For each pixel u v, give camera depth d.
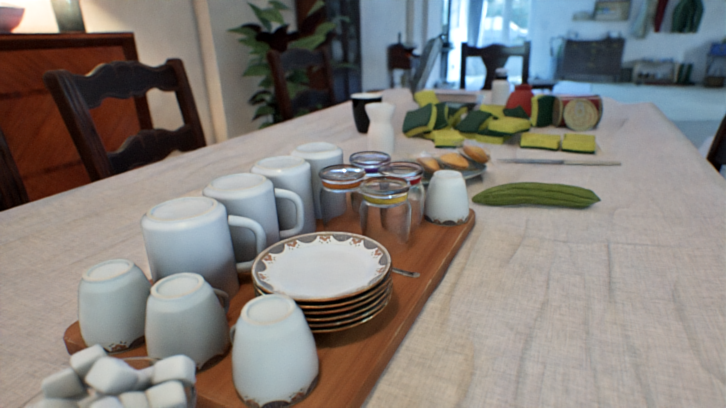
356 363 0.345
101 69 1.061
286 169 0.519
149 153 1.195
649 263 0.520
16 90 1.626
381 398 0.339
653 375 0.355
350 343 0.367
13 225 0.607
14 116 1.631
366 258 0.420
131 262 0.371
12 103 1.620
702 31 8.135
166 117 2.805
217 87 3.038
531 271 0.513
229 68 3.086
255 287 0.380
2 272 0.519
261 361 0.291
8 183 0.866
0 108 1.587
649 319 0.423
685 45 8.309
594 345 0.392
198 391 0.321
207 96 3.093
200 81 3.016
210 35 2.907
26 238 0.587
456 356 0.381
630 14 8.474
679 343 0.387
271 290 0.356
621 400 0.333
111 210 0.681
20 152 1.665
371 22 5.293
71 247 0.579
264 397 0.297
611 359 0.375
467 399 0.337
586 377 0.356
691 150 0.907
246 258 0.471
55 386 0.256
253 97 3.120
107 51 1.933
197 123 1.370
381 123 0.968
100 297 0.345
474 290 0.477
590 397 0.337
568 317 0.430
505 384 0.351
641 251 0.549
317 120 1.291
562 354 0.382
